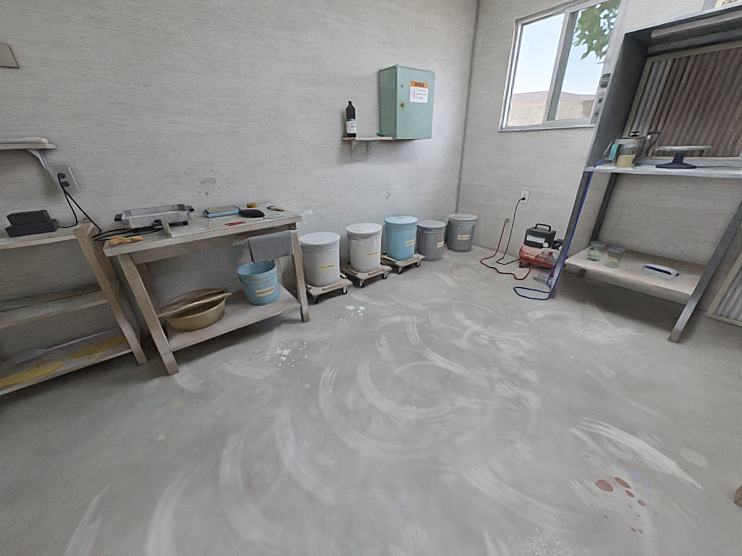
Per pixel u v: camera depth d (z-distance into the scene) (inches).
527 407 51.27
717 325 71.85
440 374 59.07
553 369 59.55
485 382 56.81
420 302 85.88
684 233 77.25
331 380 58.33
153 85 59.26
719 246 56.75
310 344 69.07
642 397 52.62
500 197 115.59
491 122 110.18
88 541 35.31
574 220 75.47
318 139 83.83
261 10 65.90
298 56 73.56
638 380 56.31
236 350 67.74
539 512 36.82
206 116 66.24
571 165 93.39
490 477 40.75
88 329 66.13
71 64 51.97
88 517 37.62
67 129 54.22
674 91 68.21
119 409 53.16
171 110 62.23
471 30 104.66
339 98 83.57
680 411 49.77
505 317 77.46
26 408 53.94
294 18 70.30
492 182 116.54
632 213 84.61
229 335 73.23
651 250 83.52
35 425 50.53
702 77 64.43
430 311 81.17
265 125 74.23
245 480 41.26
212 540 35.06
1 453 45.98
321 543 34.52
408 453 44.22
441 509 37.39
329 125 84.43
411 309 82.40
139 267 65.35
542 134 97.56
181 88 62.03
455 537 34.71
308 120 80.34
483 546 33.88
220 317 68.53
